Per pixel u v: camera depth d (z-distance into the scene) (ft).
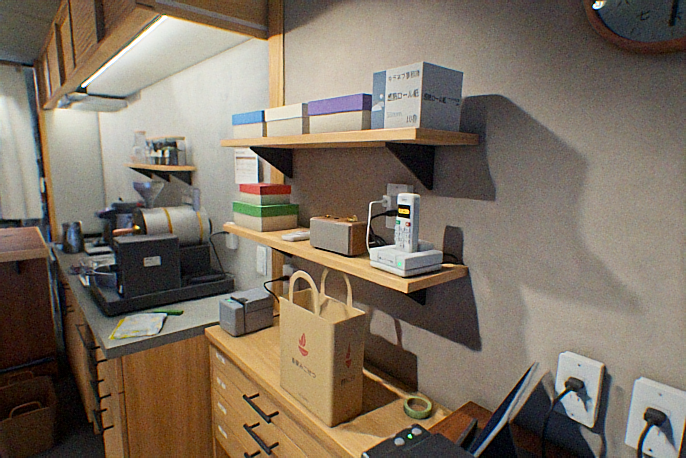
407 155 2.937
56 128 12.716
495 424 2.022
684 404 2.032
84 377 6.820
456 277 2.924
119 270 5.134
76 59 7.054
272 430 3.719
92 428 7.090
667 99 2.032
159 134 8.530
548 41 2.435
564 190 2.448
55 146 12.768
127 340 4.378
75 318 7.013
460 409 2.956
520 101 2.600
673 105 2.017
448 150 3.054
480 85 2.802
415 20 3.171
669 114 2.032
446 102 2.640
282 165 4.621
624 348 2.286
